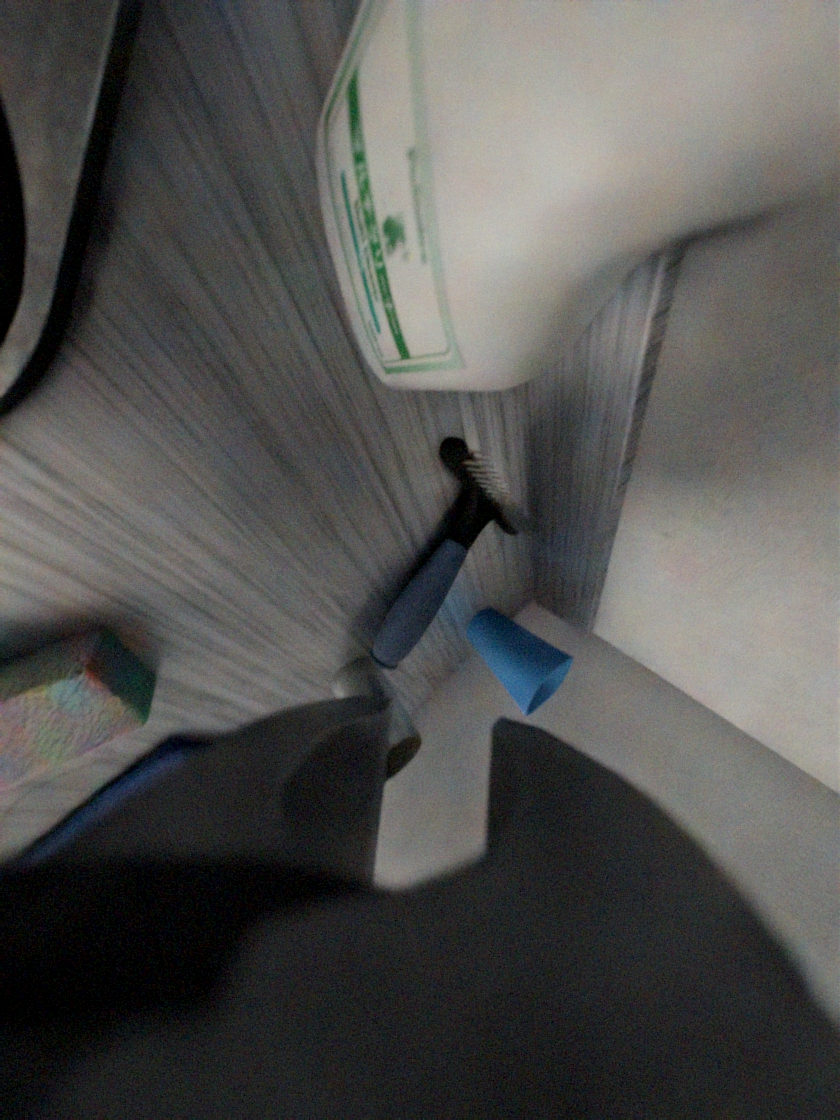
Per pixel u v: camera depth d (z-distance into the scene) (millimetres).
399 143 64
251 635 171
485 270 63
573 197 50
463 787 282
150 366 100
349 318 126
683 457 161
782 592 162
